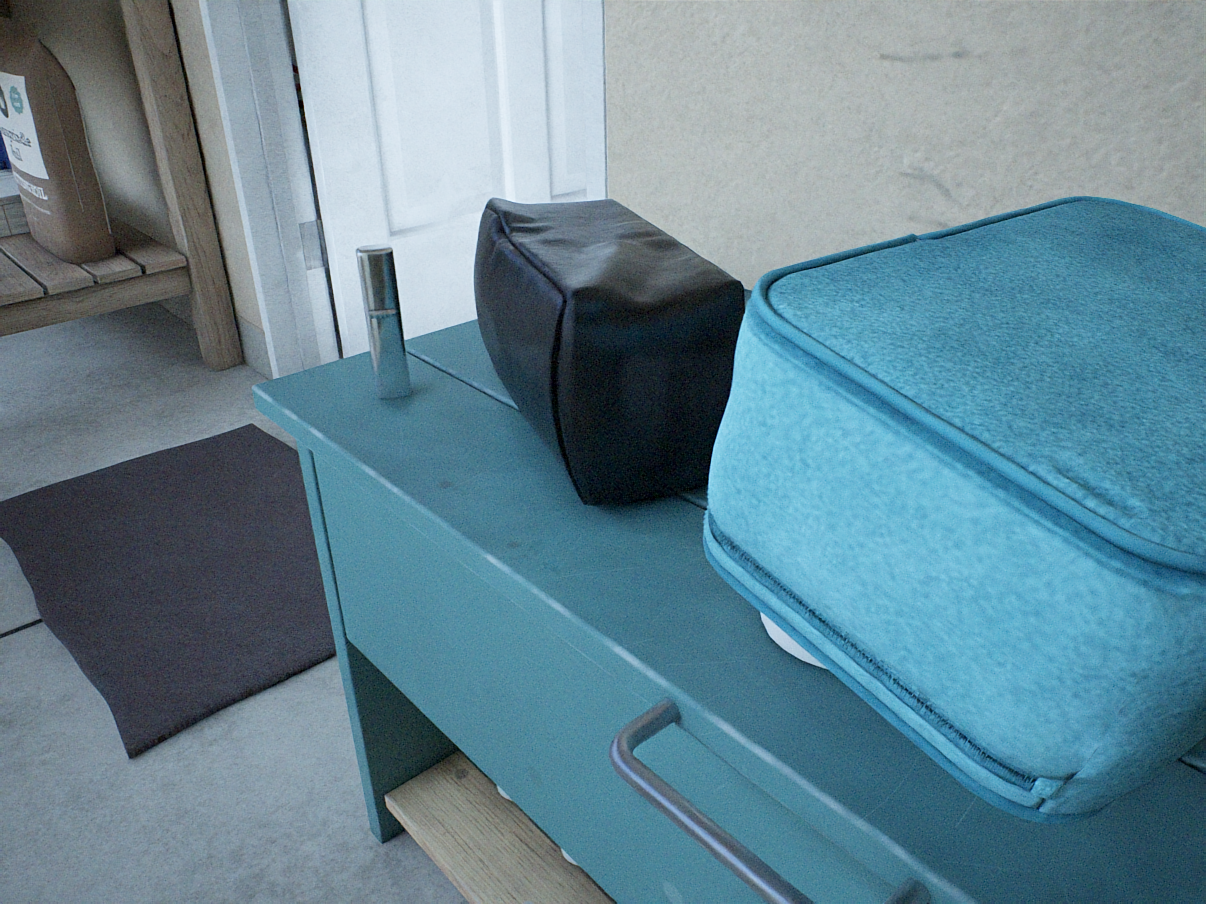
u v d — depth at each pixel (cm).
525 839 83.8
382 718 85.2
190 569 129.8
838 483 27.7
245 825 93.1
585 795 55.6
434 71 178.2
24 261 177.9
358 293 183.1
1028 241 36.3
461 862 81.9
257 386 69.0
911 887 32.9
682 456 52.2
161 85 166.3
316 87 164.4
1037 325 30.2
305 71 162.9
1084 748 24.5
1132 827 34.2
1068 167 62.0
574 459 50.7
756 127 79.6
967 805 35.1
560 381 48.6
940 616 26.1
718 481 32.5
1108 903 31.5
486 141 190.7
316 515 74.3
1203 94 55.1
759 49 76.9
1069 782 25.9
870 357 27.6
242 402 177.9
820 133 75.2
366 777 87.2
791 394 28.6
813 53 73.3
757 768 38.1
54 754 101.7
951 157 67.7
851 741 38.0
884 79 69.6
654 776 37.5
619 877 55.8
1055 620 23.4
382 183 178.9
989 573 24.5
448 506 54.1
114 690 108.6
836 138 74.3
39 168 168.6
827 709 39.6
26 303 165.6
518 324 52.8
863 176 73.6
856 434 27.0
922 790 35.8
